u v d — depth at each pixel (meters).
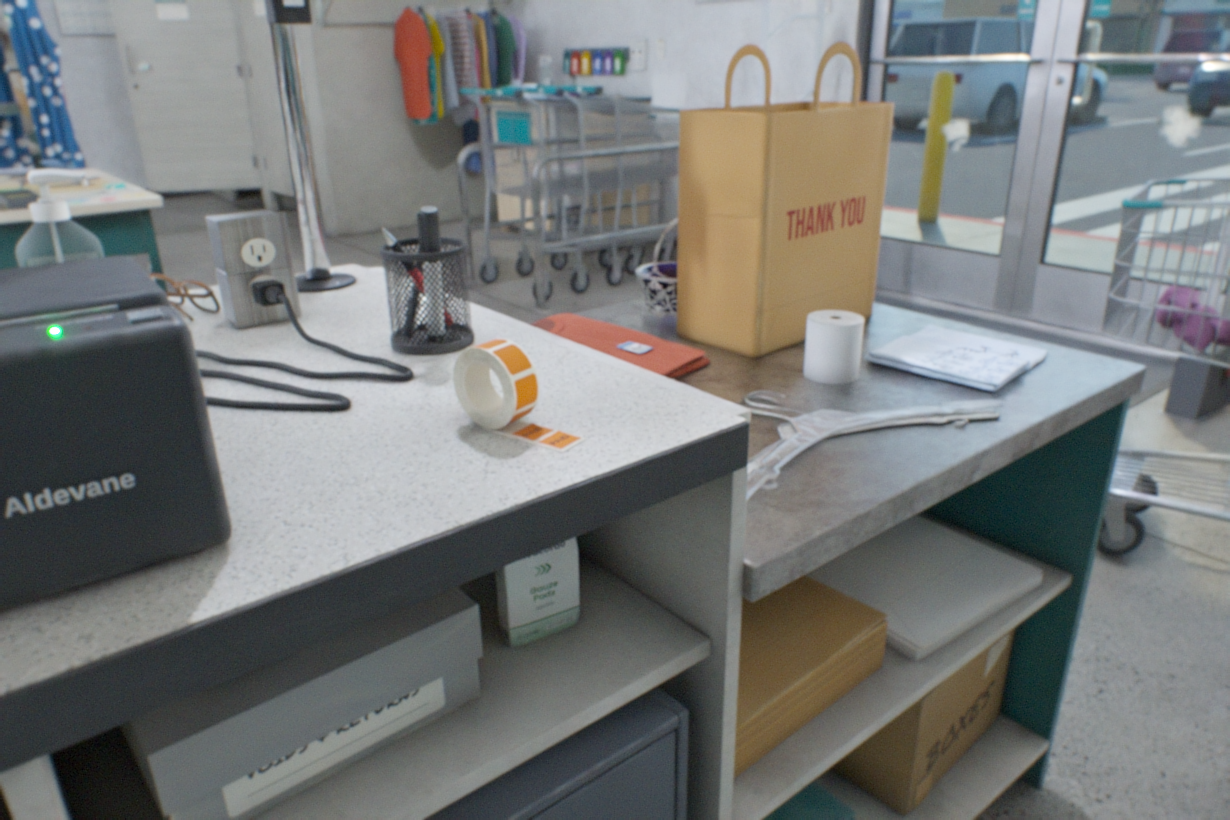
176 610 0.451
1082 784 1.487
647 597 0.841
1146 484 2.078
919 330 1.355
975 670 1.329
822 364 1.137
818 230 1.259
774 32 3.952
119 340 0.437
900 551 1.361
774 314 1.242
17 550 0.439
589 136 4.957
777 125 1.133
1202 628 1.880
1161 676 1.739
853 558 1.344
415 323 0.820
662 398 0.719
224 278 0.916
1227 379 2.994
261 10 6.247
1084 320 3.821
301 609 0.473
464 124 6.434
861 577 1.295
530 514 0.557
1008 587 1.265
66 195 2.611
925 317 1.420
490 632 0.793
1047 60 3.671
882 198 1.351
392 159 6.274
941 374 1.146
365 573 0.492
